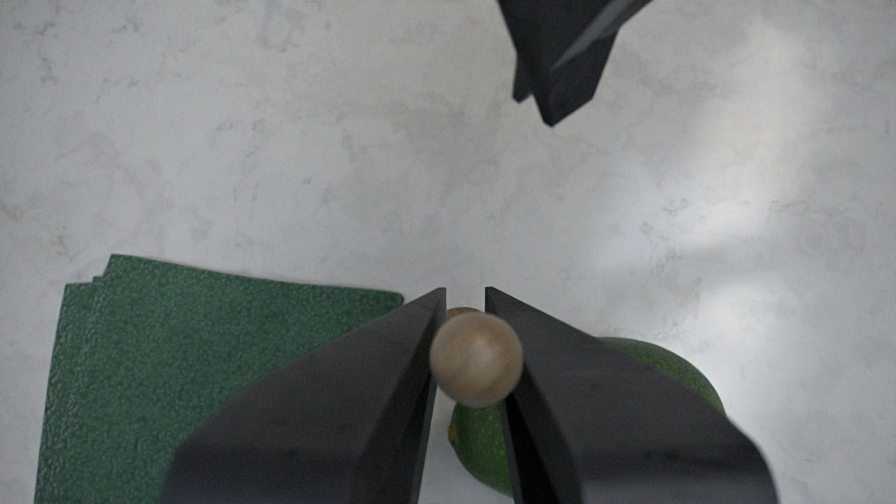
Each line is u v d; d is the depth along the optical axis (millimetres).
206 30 361
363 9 354
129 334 314
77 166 351
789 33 327
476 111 335
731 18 332
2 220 349
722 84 325
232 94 351
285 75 350
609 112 328
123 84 359
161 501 70
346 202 332
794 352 296
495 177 327
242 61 355
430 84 341
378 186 332
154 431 304
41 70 366
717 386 296
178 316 314
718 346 299
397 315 123
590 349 104
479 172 328
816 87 320
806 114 318
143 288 318
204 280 316
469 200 326
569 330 113
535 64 90
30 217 348
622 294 309
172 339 312
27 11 375
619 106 328
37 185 351
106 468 302
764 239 307
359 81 345
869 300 297
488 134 332
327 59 350
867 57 321
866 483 282
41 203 349
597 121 328
